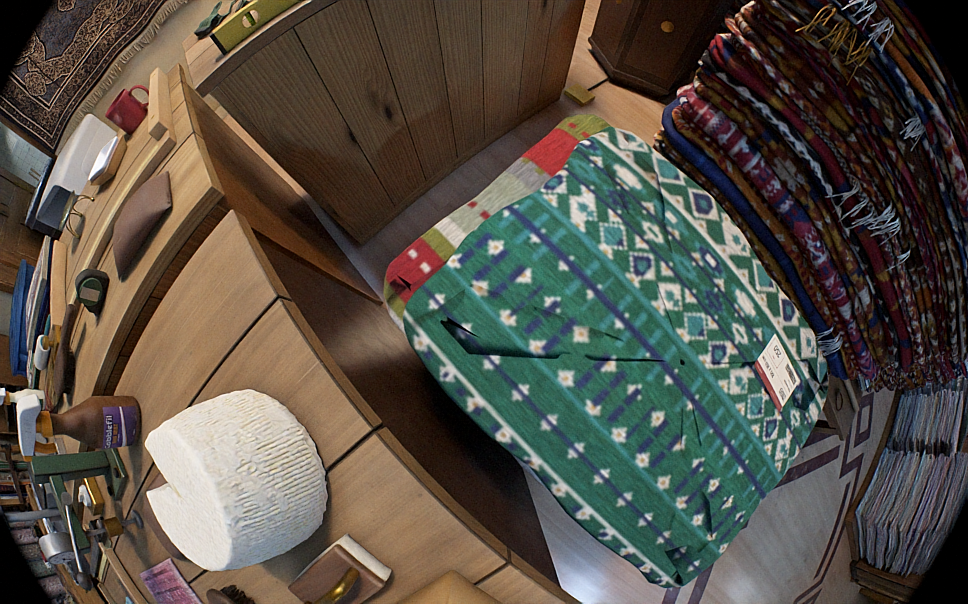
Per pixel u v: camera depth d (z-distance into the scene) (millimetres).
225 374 265
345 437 253
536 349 287
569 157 329
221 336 273
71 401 235
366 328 589
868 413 878
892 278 172
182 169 301
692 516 239
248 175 570
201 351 270
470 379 290
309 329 293
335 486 244
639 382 274
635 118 1232
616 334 285
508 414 280
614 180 314
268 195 634
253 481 161
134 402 248
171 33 635
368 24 439
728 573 808
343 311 533
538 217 311
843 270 258
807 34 124
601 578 869
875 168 144
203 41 333
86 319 265
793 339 261
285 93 447
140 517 218
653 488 251
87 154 465
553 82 1080
